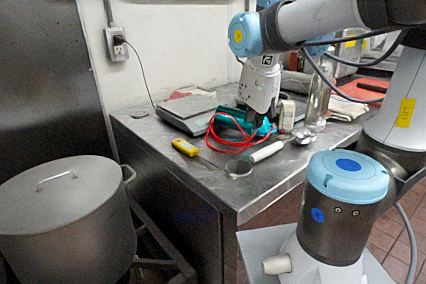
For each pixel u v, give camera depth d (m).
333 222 0.286
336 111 0.925
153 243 0.864
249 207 0.529
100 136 1.022
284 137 0.728
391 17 0.218
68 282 0.589
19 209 0.552
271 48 0.353
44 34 0.789
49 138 0.900
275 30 0.320
